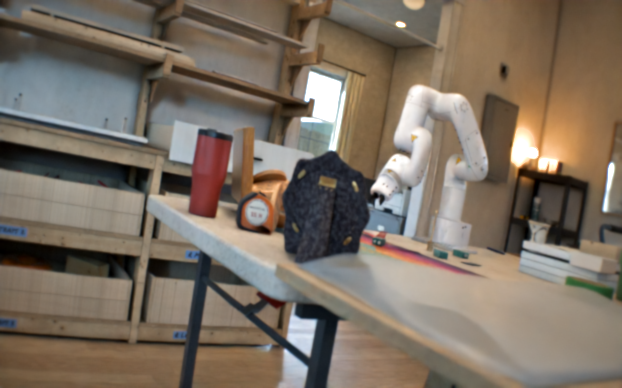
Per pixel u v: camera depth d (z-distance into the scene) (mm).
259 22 3298
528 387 428
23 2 2566
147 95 2878
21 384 1835
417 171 1686
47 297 2288
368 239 1533
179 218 1179
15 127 2137
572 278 1064
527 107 4814
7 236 2167
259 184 1402
